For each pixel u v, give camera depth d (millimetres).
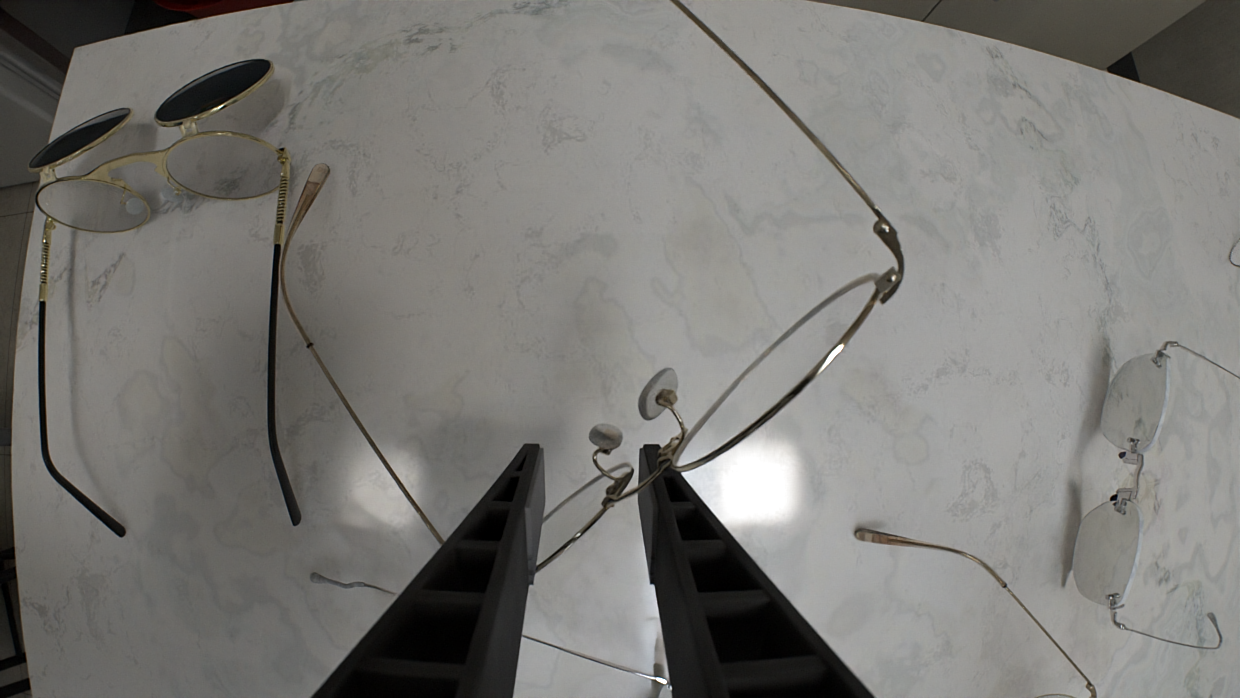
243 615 194
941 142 234
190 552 194
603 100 223
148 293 203
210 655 191
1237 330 243
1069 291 233
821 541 213
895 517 216
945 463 220
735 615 77
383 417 206
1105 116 246
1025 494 221
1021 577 218
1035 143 239
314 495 201
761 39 232
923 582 214
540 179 218
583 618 204
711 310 218
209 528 196
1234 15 822
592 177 220
